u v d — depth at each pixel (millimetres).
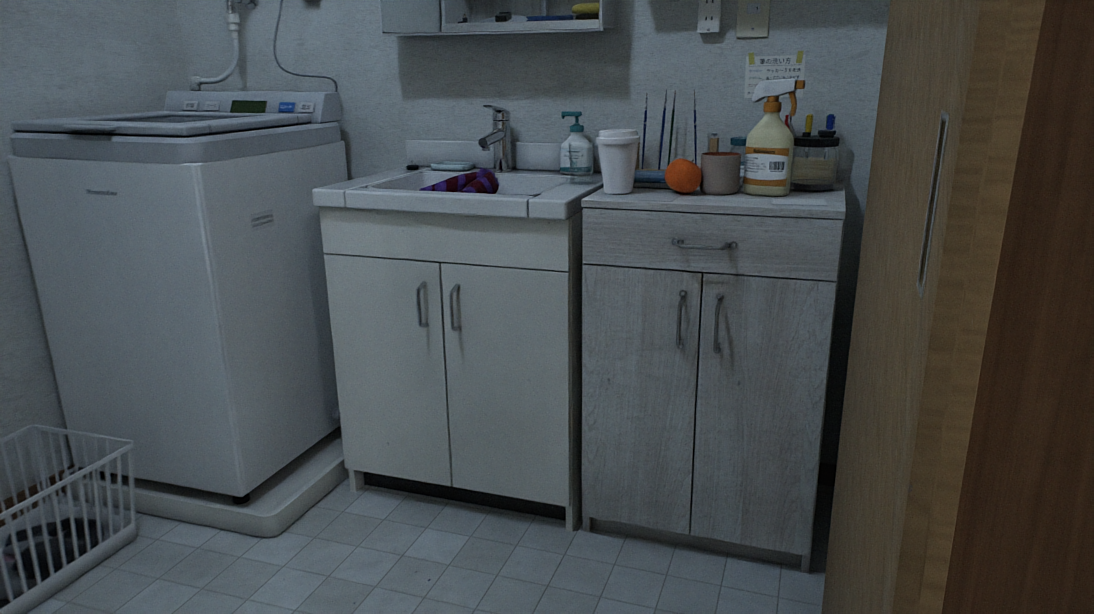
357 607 1585
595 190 1756
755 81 1801
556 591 1624
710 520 1693
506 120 1990
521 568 1699
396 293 1775
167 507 1889
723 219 1498
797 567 1695
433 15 1869
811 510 1611
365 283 1795
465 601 1597
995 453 590
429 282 1739
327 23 2108
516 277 1665
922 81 660
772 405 1573
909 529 525
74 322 1856
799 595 1607
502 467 1819
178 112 2077
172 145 1616
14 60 1821
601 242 1591
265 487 1969
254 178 1787
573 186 1746
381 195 1694
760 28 1761
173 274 1716
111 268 1769
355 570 1700
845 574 994
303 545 1791
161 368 1809
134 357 1827
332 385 2154
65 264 1811
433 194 1658
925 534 522
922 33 700
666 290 1576
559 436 1744
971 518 609
